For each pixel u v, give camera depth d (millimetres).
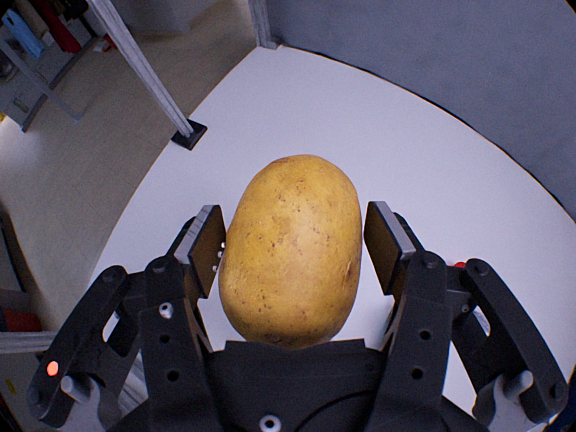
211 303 365
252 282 91
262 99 468
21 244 1280
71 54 1870
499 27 196
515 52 211
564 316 280
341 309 95
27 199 1410
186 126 421
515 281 330
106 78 1708
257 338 93
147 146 1380
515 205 372
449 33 277
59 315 1095
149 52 1730
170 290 58
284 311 87
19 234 1313
